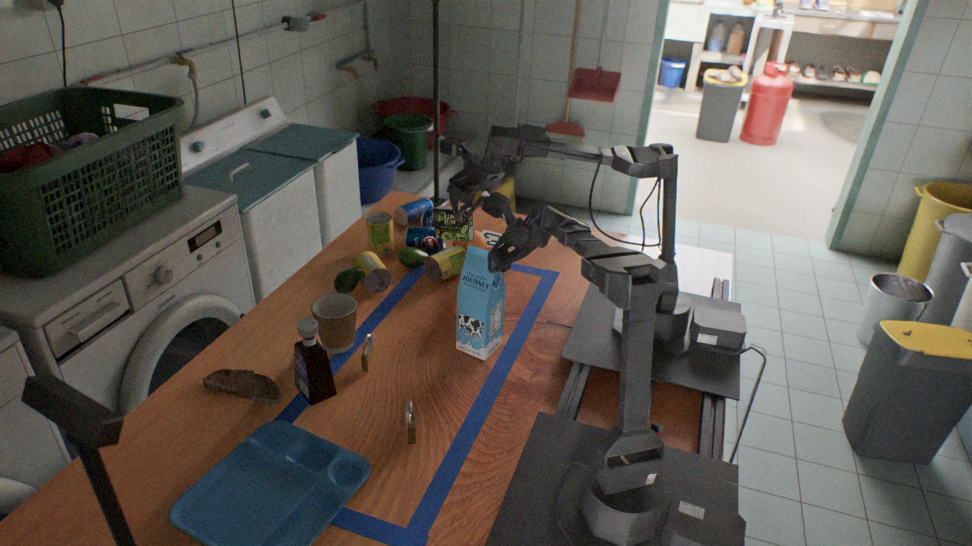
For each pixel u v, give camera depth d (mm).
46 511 1093
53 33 1846
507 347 1520
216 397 1342
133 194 1529
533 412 1338
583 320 1546
